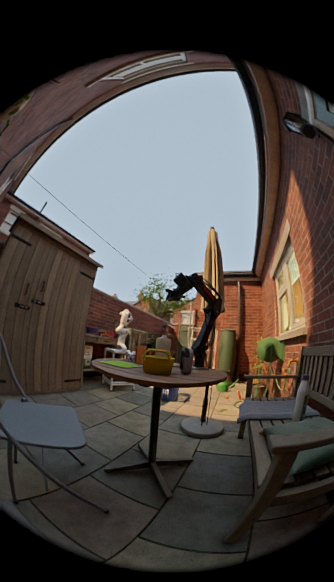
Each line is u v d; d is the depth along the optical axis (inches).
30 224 48.61
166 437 45.78
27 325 53.21
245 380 132.80
